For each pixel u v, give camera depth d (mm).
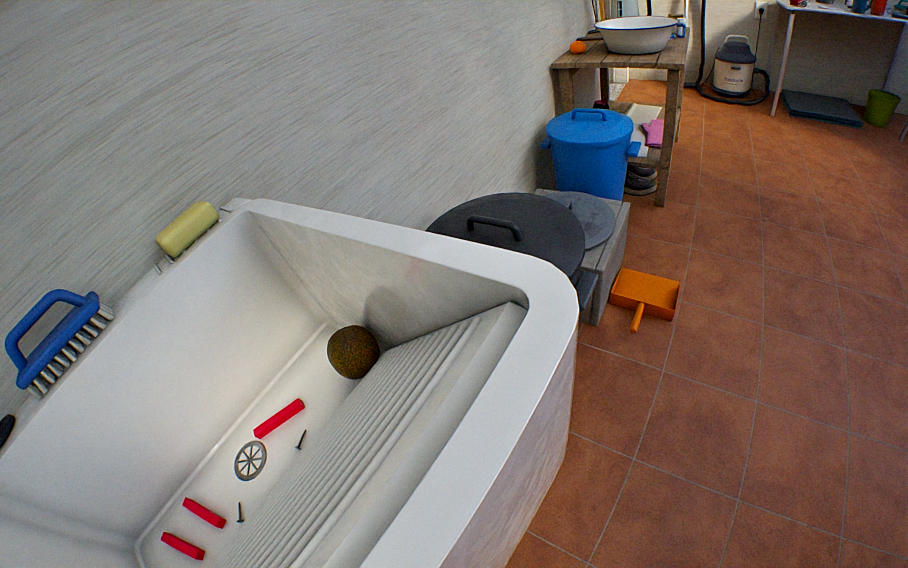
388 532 126
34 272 297
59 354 306
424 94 770
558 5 1212
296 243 398
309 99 554
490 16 881
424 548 118
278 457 439
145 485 385
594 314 1067
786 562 471
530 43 1101
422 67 740
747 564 509
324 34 531
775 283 959
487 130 1021
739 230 1169
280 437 462
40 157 275
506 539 225
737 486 635
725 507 616
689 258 1166
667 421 820
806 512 518
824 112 1457
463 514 124
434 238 258
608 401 922
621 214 1051
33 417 261
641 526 667
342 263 351
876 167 1096
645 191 1462
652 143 1365
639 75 2510
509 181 1218
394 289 318
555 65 1222
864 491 471
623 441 829
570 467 830
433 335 298
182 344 408
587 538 692
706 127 1755
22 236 278
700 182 1435
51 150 284
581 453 846
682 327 994
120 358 343
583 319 1120
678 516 649
